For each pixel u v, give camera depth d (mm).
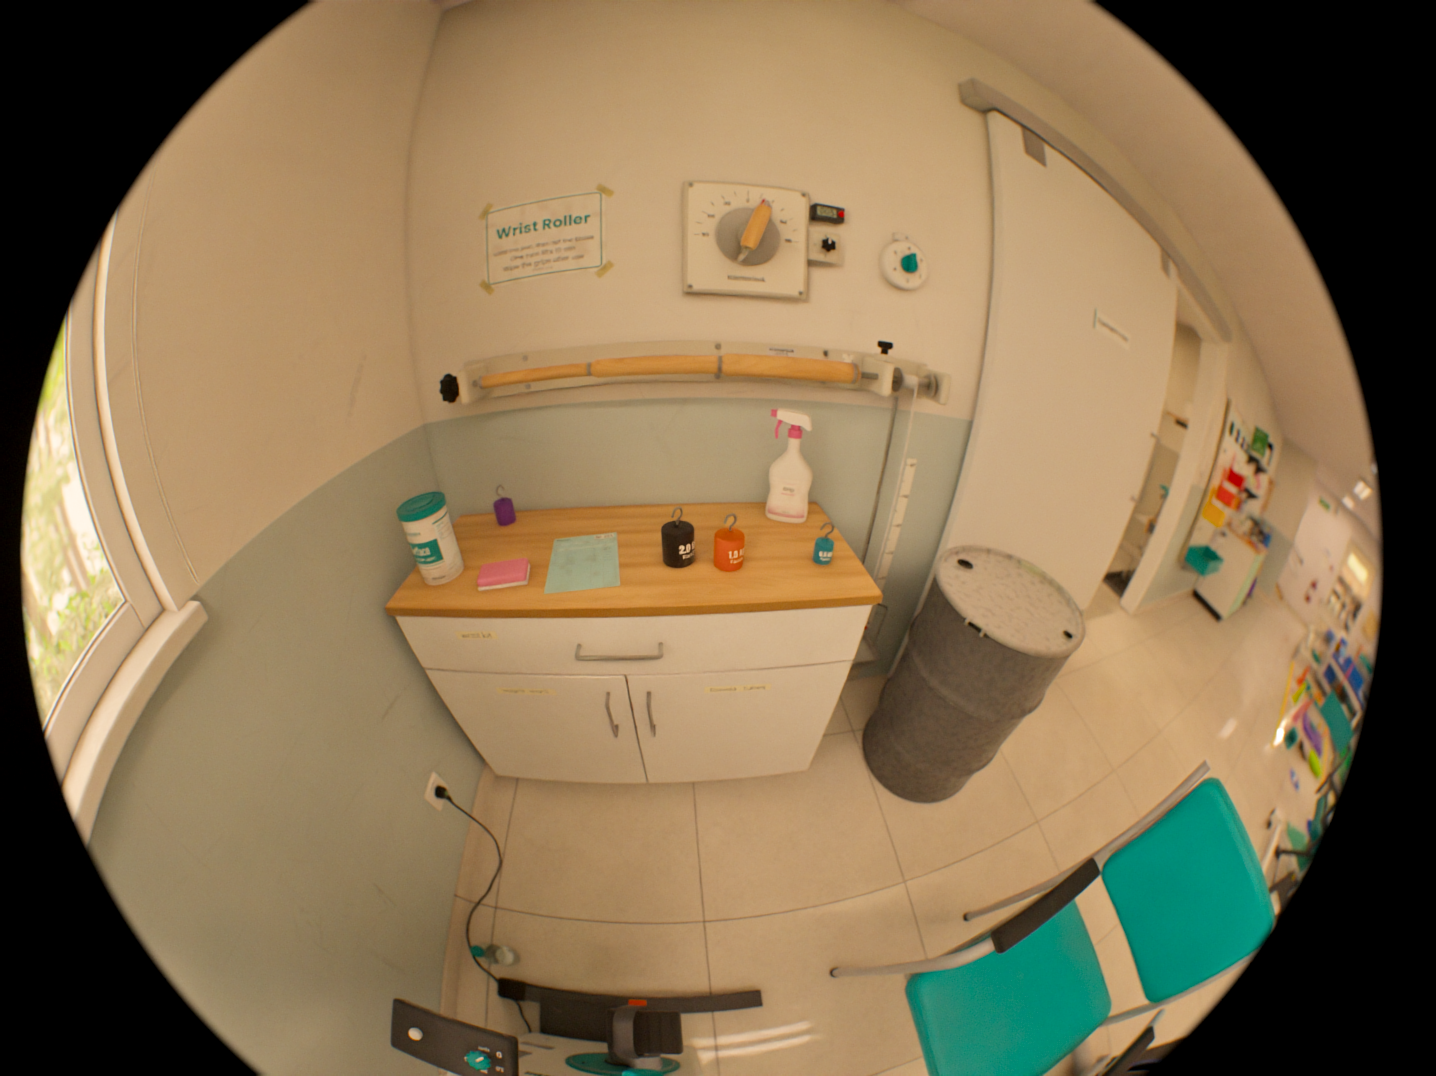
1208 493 1114
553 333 783
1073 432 910
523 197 584
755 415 934
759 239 600
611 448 952
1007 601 814
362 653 609
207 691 213
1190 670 1149
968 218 624
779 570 784
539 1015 469
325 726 459
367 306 530
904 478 1049
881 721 1106
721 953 686
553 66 364
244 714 277
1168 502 1330
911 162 552
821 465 1017
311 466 469
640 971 632
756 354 752
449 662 749
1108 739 1024
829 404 926
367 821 491
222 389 231
